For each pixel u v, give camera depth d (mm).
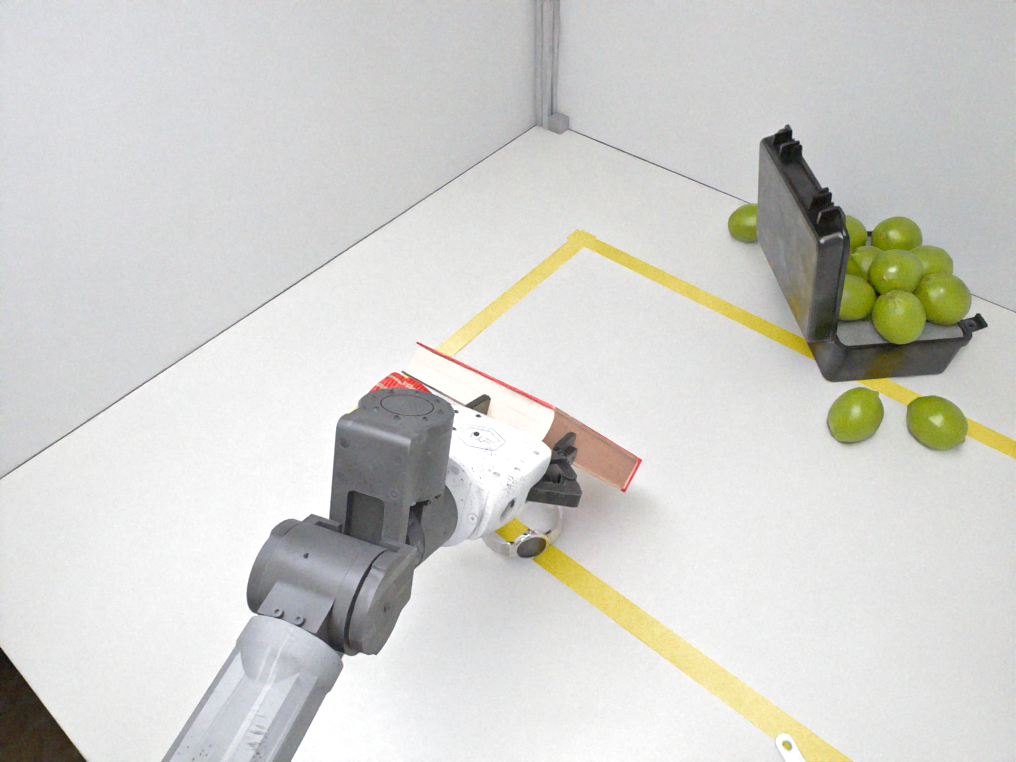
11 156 747
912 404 910
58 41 730
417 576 815
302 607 377
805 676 737
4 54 701
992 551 823
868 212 1123
